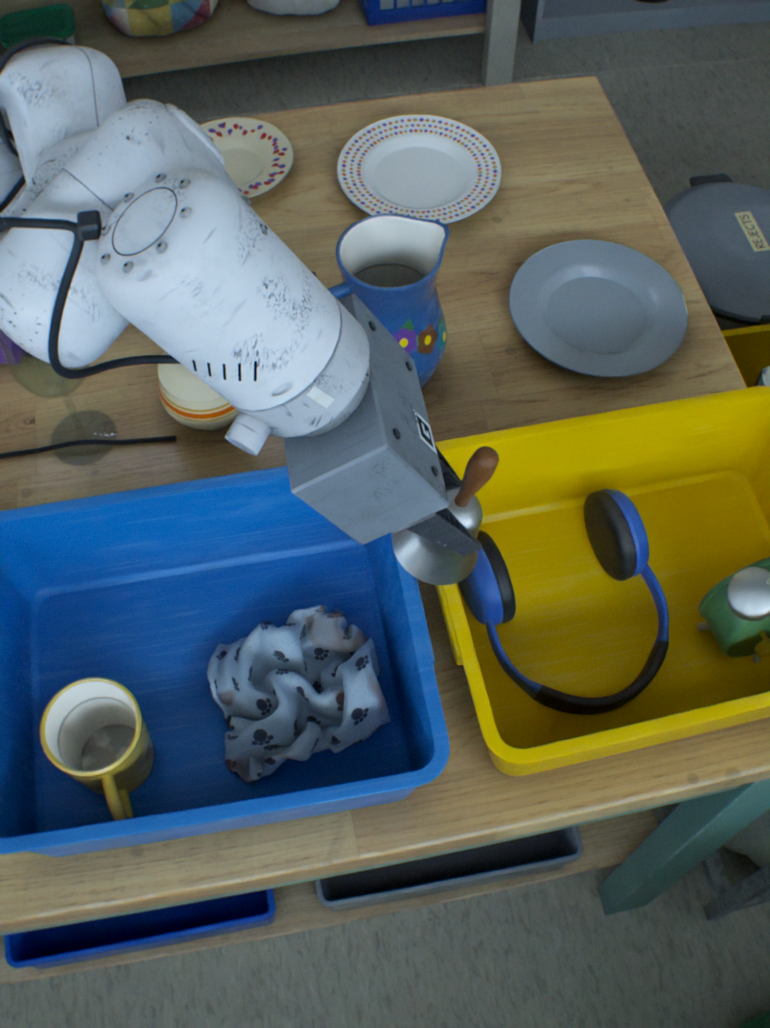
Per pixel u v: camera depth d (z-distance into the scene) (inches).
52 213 18.91
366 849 32.40
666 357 41.21
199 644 35.53
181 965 61.81
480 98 50.06
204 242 16.78
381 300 35.44
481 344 42.31
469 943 62.74
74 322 19.31
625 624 36.08
